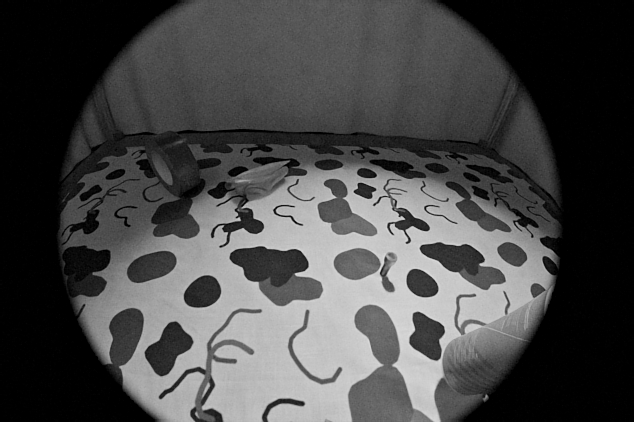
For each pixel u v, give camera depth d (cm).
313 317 29.4
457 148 79.0
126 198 45.6
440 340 27.5
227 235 39.5
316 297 31.6
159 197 46.4
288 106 72.2
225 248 37.2
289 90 68.9
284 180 54.1
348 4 53.6
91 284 29.5
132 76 60.5
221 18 54.6
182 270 33.4
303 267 35.3
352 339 27.4
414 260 37.7
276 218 43.6
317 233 41.2
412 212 47.7
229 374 23.5
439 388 23.0
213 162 58.8
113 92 62.2
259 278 33.4
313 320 29.1
